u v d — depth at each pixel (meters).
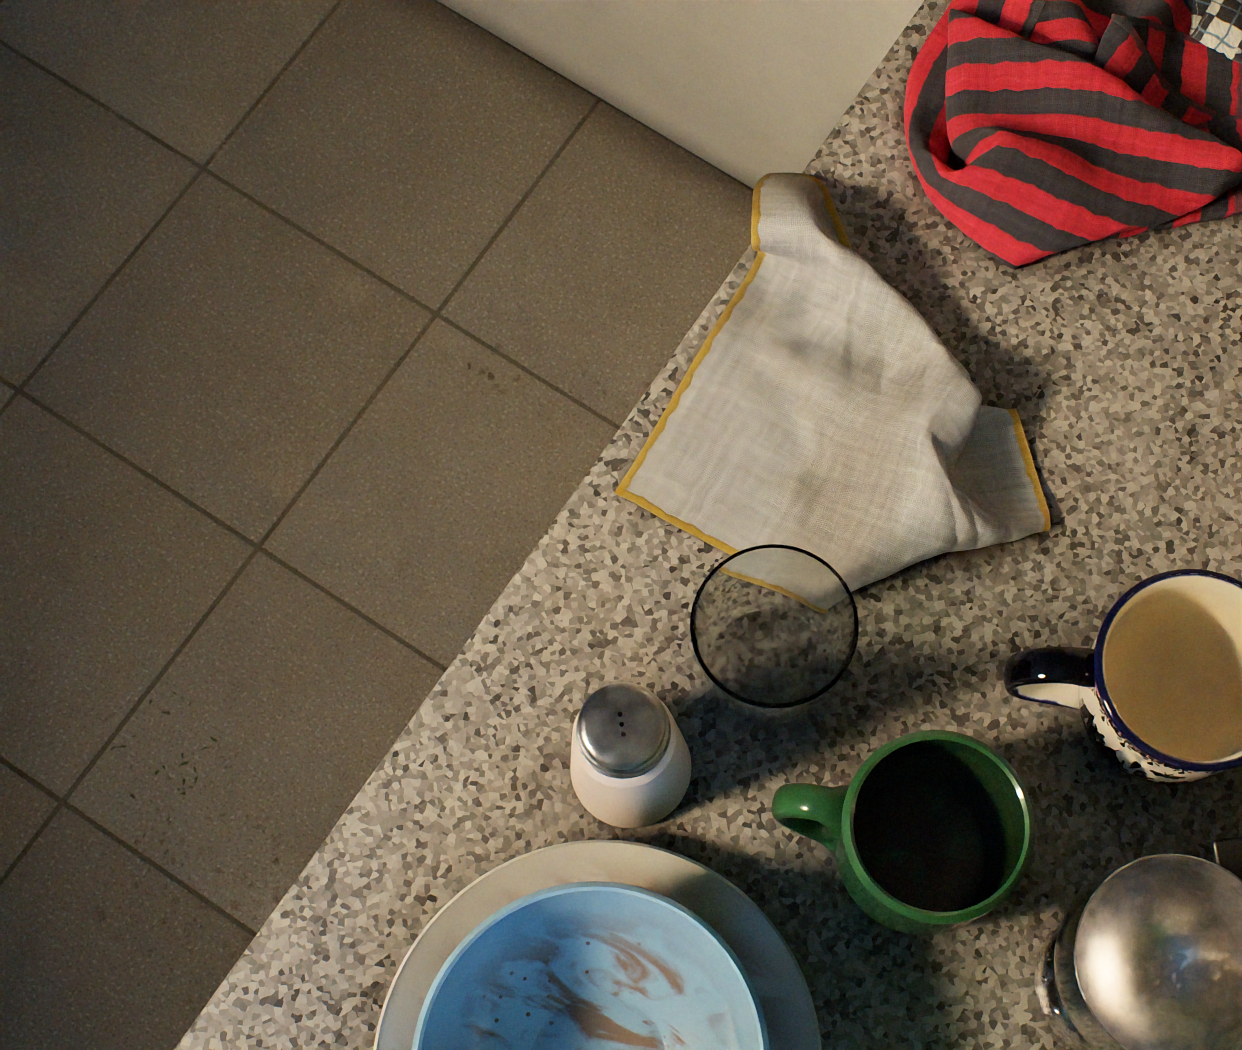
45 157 2.006
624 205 1.998
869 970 0.875
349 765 1.815
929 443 0.913
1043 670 0.838
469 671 0.915
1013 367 0.967
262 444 1.912
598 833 0.893
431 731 0.906
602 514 0.940
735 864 0.889
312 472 1.904
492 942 0.820
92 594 1.863
